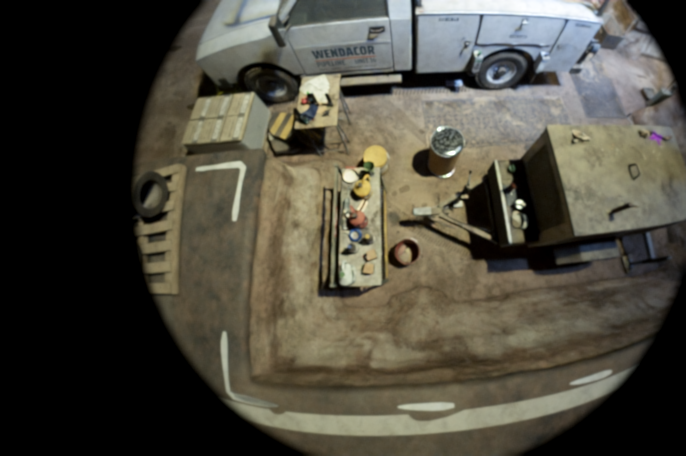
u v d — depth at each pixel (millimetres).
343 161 3653
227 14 2891
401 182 3548
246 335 1763
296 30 2767
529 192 2668
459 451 1462
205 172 2149
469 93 4050
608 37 4205
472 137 3780
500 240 2711
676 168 2085
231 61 3047
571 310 2626
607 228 1901
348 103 3990
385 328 2709
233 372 1611
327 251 3019
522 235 2506
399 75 3671
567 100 4036
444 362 2109
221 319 1742
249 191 2086
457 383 1658
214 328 1717
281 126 3505
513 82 3892
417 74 4183
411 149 3718
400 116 3908
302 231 2749
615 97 4084
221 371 1608
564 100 4034
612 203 1970
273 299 2228
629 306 2486
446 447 1475
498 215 2734
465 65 3479
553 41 3102
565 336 2222
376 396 1598
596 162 2094
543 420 1517
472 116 3903
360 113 3926
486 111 3935
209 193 2081
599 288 2911
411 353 2326
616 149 2139
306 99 2967
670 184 2028
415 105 3975
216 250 1919
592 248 2533
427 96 4033
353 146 3734
